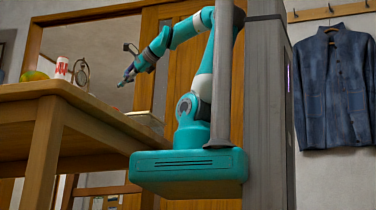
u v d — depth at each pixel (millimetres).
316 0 3294
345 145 2854
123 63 5728
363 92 2910
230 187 1433
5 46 3966
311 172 2914
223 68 1453
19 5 4085
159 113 3389
